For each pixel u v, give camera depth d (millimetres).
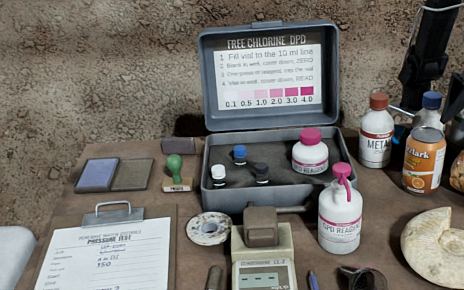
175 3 1588
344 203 741
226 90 1062
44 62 1679
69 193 986
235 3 1593
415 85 1124
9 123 1713
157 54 1686
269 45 1026
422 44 1044
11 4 1577
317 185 846
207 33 950
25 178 1687
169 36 1648
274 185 892
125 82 1722
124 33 1636
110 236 857
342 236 763
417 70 1074
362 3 1545
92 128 1736
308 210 839
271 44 1025
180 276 772
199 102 1704
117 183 998
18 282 786
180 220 888
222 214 858
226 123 1056
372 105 928
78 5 1578
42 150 1724
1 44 1641
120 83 1724
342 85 1642
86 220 892
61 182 1697
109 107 1735
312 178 902
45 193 1672
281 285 692
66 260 813
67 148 1730
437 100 904
